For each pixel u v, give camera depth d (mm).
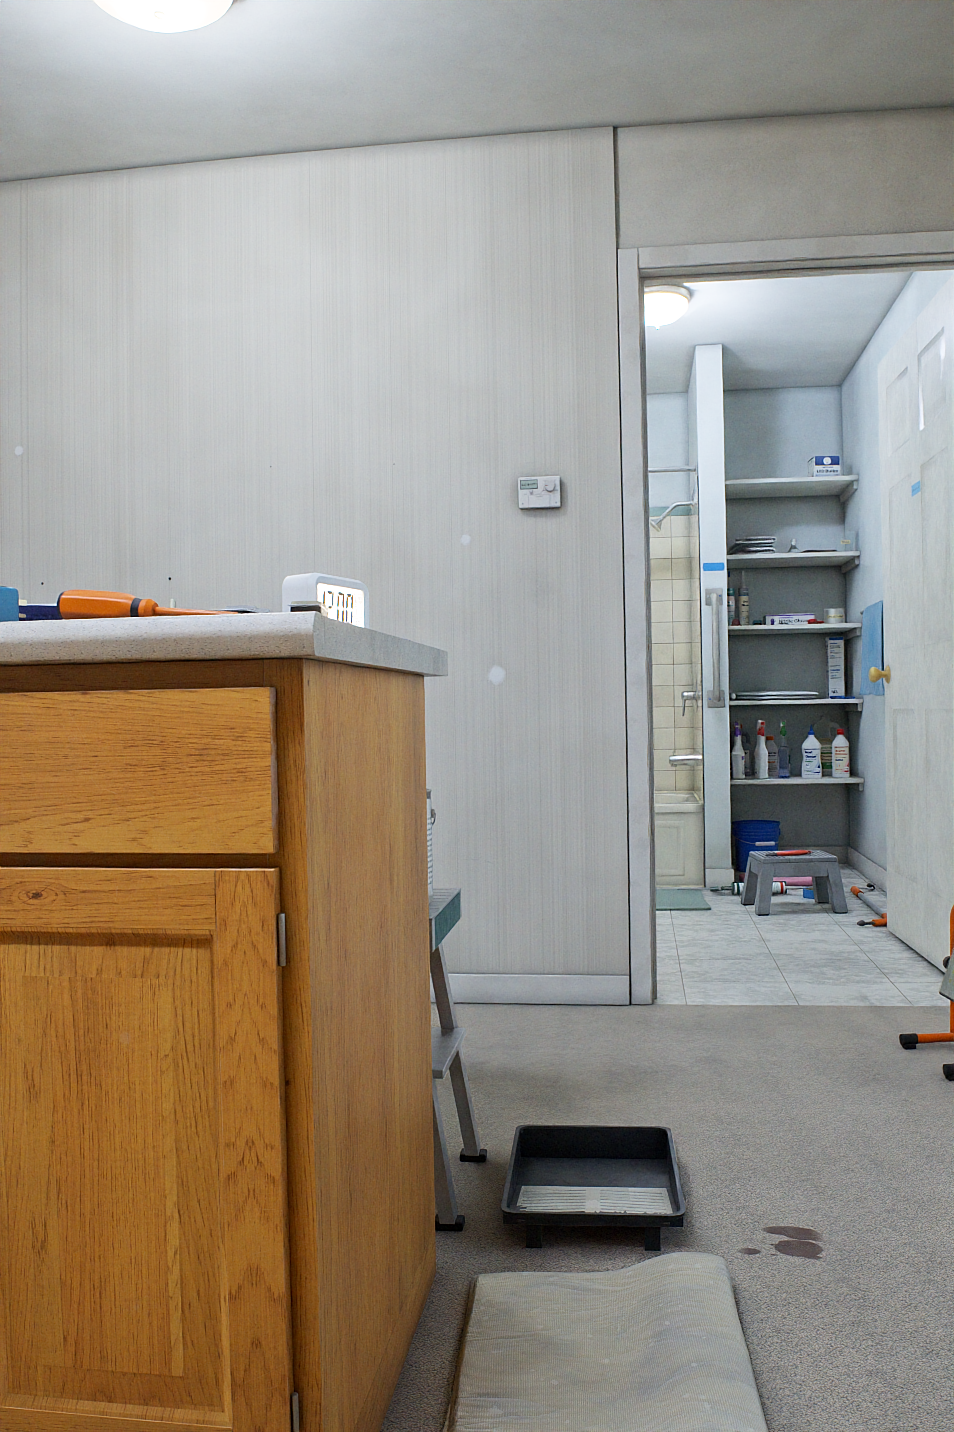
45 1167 1088
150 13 2445
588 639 3223
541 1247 1764
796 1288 1619
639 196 3202
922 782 3666
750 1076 2571
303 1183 1074
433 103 3059
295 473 3328
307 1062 1072
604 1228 1829
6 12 2583
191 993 1071
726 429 5986
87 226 3404
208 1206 1074
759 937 4110
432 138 3253
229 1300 1064
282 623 1035
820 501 5928
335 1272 1135
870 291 4530
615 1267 1698
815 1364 1425
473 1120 2120
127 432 3394
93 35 2692
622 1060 2712
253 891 1056
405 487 3286
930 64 2876
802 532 5942
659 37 2758
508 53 2822
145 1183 1075
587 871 3231
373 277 3291
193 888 1064
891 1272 1655
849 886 5198
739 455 5979
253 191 3335
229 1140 1062
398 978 1466
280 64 2848
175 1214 1072
